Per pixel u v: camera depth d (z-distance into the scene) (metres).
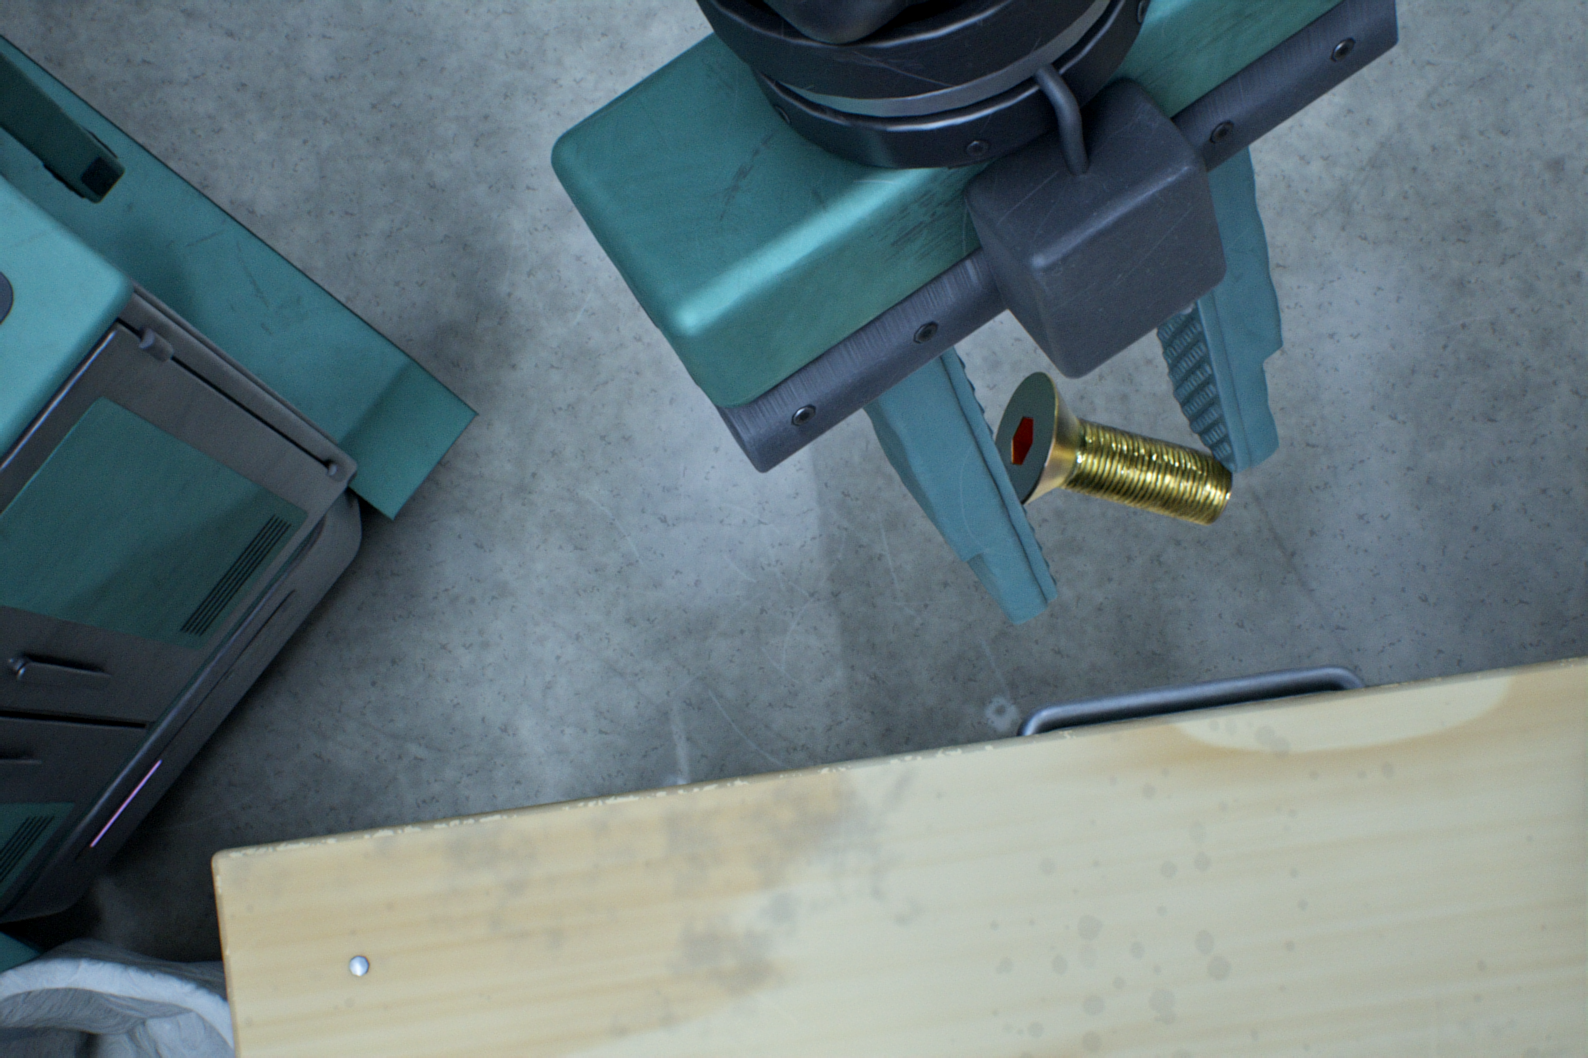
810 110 0.355
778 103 0.363
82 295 0.915
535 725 1.678
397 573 1.688
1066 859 0.796
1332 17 0.386
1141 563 1.689
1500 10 1.727
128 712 1.347
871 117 0.351
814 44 0.330
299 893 0.795
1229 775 0.799
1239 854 0.796
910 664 1.682
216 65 1.723
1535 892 0.795
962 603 1.686
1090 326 0.374
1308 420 1.699
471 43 1.724
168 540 1.183
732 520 1.692
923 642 1.684
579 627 1.685
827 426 0.398
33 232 0.917
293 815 1.672
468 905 0.795
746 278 0.360
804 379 0.385
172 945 1.664
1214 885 0.795
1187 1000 0.792
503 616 1.685
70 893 1.552
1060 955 0.793
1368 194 1.714
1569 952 0.793
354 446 1.553
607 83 1.722
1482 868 0.796
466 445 1.697
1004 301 0.391
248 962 0.793
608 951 0.793
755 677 1.681
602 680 1.681
